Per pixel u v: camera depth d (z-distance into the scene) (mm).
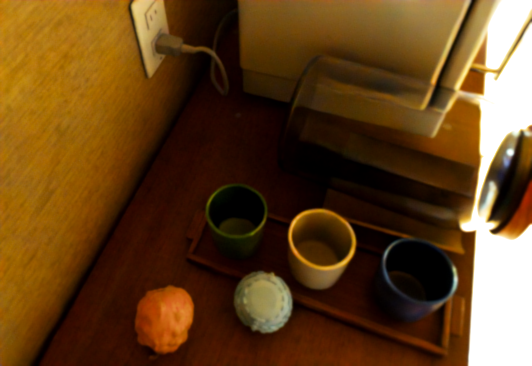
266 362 504
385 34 557
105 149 570
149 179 674
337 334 515
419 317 478
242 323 533
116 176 616
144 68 613
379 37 563
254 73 704
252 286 487
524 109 1711
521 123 1673
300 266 497
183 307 489
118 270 589
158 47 601
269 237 591
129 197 672
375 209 596
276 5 590
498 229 485
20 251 461
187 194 651
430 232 569
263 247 583
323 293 539
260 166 669
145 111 649
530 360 1197
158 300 485
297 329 523
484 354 1216
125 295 567
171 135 723
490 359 1207
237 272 556
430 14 515
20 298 481
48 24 415
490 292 1313
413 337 492
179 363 512
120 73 557
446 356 491
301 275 512
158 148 727
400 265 530
